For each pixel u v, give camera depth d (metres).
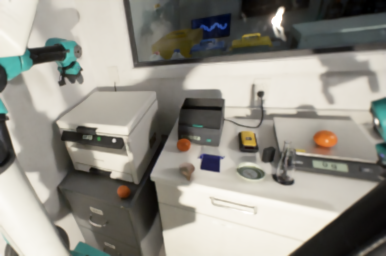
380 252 0.201
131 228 1.036
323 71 0.849
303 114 0.947
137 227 1.017
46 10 1.040
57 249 0.270
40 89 1.044
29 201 0.226
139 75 1.249
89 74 1.383
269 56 0.940
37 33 1.004
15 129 0.939
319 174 0.706
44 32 1.039
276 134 0.860
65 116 1.112
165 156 0.950
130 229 1.046
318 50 0.853
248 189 0.712
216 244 0.941
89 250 0.695
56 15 1.098
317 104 0.926
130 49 1.230
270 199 0.665
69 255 0.300
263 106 1.033
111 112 1.037
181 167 0.808
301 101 0.948
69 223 1.318
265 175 0.720
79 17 1.245
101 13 1.169
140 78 1.257
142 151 1.053
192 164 0.807
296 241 0.728
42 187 1.102
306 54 0.877
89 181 1.153
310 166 0.714
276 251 0.795
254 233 0.799
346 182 0.661
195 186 0.780
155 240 1.310
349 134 0.774
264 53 0.942
